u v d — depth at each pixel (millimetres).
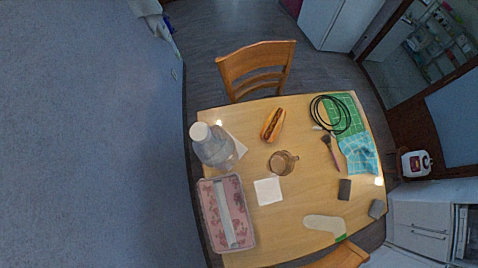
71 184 201
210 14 1919
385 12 680
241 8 1945
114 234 292
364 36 1129
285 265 960
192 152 1273
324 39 1334
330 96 555
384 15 714
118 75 440
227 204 374
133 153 519
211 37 1697
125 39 455
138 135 576
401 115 1043
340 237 403
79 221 190
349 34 1193
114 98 423
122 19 399
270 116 503
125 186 424
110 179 356
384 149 1186
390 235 832
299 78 1447
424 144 755
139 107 605
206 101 1403
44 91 131
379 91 1400
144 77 659
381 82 1446
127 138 492
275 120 491
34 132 111
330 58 1544
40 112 126
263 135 490
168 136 913
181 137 1157
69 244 134
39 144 124
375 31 949
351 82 1434
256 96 1396
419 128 807
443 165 507
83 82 263
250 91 808
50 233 99
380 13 747
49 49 117
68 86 207
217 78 1476
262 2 2021
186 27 1832
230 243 355
